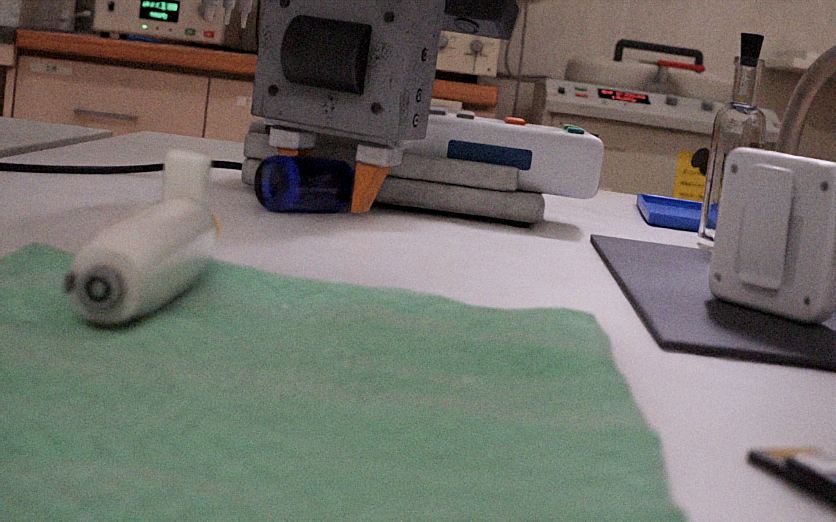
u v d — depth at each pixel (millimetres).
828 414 415
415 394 368
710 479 327
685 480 323
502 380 402
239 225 672
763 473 338
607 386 392
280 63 740
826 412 417
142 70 2538
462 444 315
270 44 757
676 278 657
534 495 284
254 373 364
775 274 570
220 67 2506
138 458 280
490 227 806
